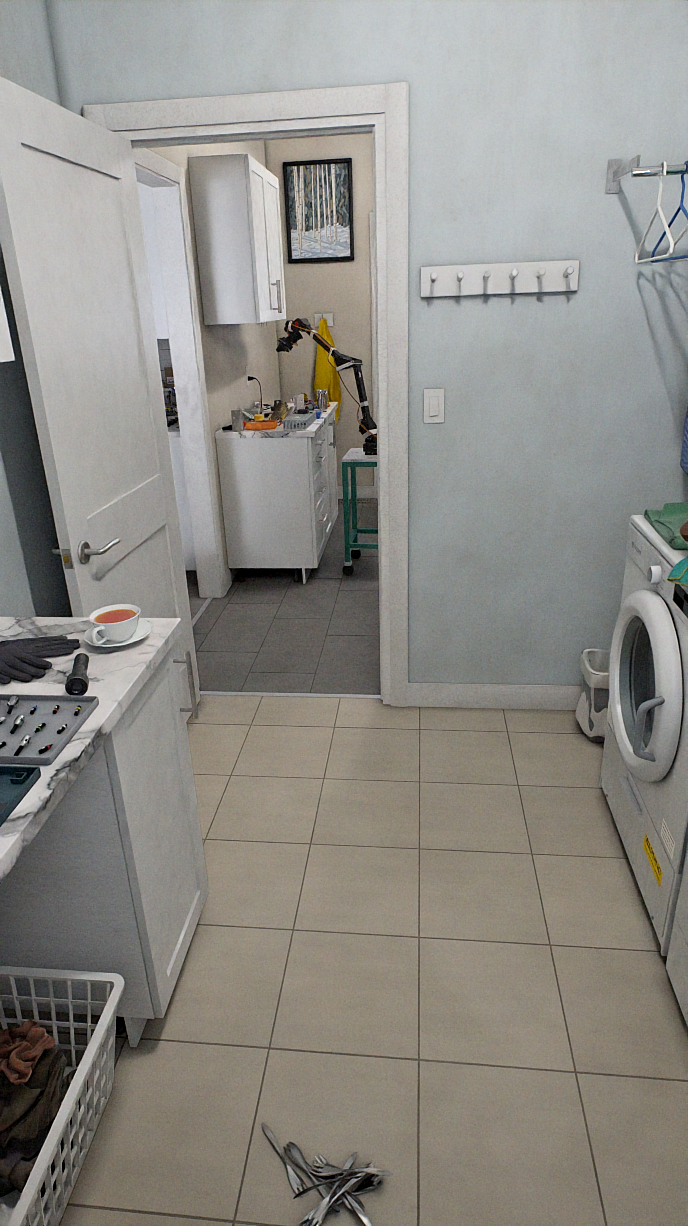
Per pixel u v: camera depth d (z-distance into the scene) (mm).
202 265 3721
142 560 2492
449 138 2226
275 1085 1564
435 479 2634
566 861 2147
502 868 2130
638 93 2134
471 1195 1360
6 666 1417
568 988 1755
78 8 2199
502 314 2399
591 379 2448
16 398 2054
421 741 2755
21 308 1761
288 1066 1602
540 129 2193
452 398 2519
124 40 2218
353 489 4542
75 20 2212
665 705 1658
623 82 2127
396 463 2612
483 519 2672
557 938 1892
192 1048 1648
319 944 1902
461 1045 1632
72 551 2000
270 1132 1470
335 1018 1704
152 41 2211
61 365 1944
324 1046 1641
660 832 1799
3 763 1133
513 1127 1468
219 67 2219
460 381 2494
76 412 2028
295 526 4209
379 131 2239
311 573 4511
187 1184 1394
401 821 2337
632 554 2031
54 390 1892
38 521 2177
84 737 1198
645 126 2162
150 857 1546
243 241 3658
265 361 5341
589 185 2234
